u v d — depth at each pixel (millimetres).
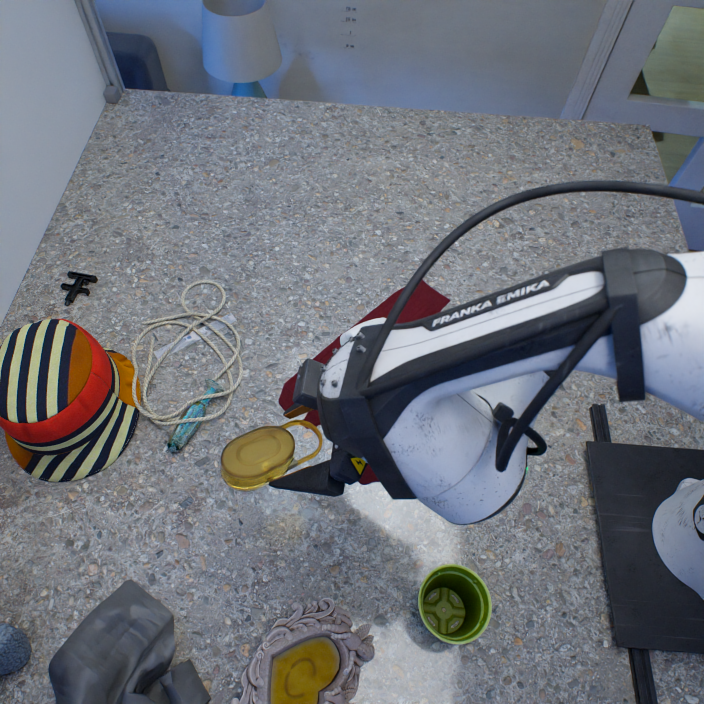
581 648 770
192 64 1839
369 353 376
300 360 991
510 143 1304
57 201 1162
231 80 1581
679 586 790
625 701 739
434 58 1751
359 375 373
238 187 1206
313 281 1082
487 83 1806
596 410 934
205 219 1156
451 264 1113
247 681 702
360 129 1315
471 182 1234
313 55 1776
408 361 366
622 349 297
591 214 1194
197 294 1058
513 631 778
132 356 978
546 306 324
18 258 1046
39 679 734
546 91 1811
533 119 1351
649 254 307
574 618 789
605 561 805
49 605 779
